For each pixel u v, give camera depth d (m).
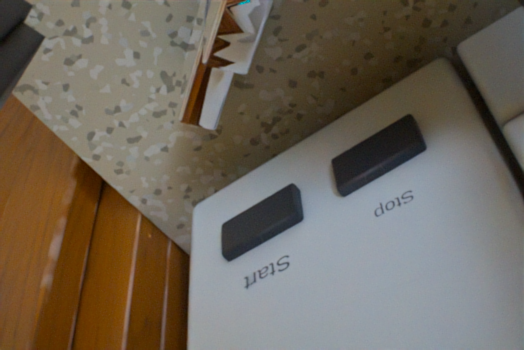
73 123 0.256
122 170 0.270
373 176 0.206
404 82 0.230
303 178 0.230
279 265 0.207
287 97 0.254
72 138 0.260
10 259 0.288
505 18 0.217
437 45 0.243
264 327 0.194
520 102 0.188
